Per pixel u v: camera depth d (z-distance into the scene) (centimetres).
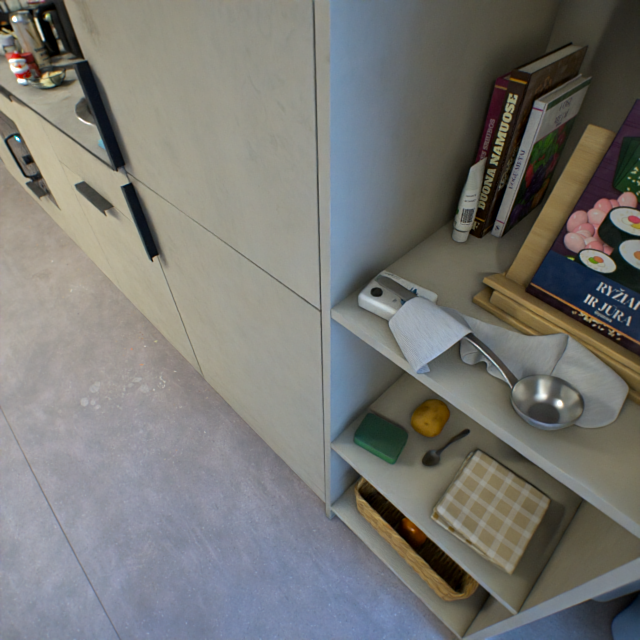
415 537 102.3
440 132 53.6
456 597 86.9
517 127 54.4
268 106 43.9
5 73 134.2
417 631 103.7
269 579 112.3
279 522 122.4
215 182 61.7
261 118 45.8
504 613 73.3
